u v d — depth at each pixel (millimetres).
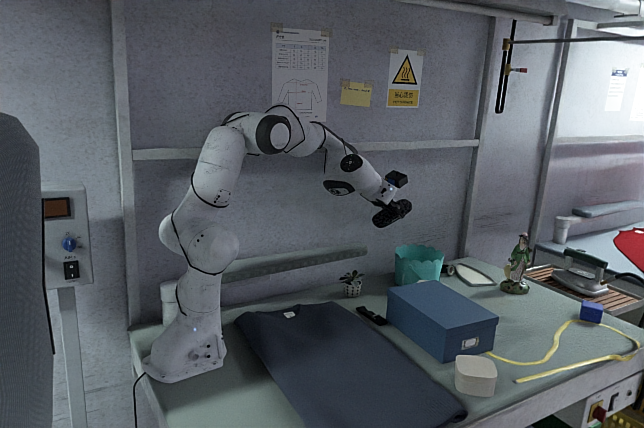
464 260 2190
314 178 1771
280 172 1693
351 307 1686
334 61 1690
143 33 1360
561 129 2447
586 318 1664
